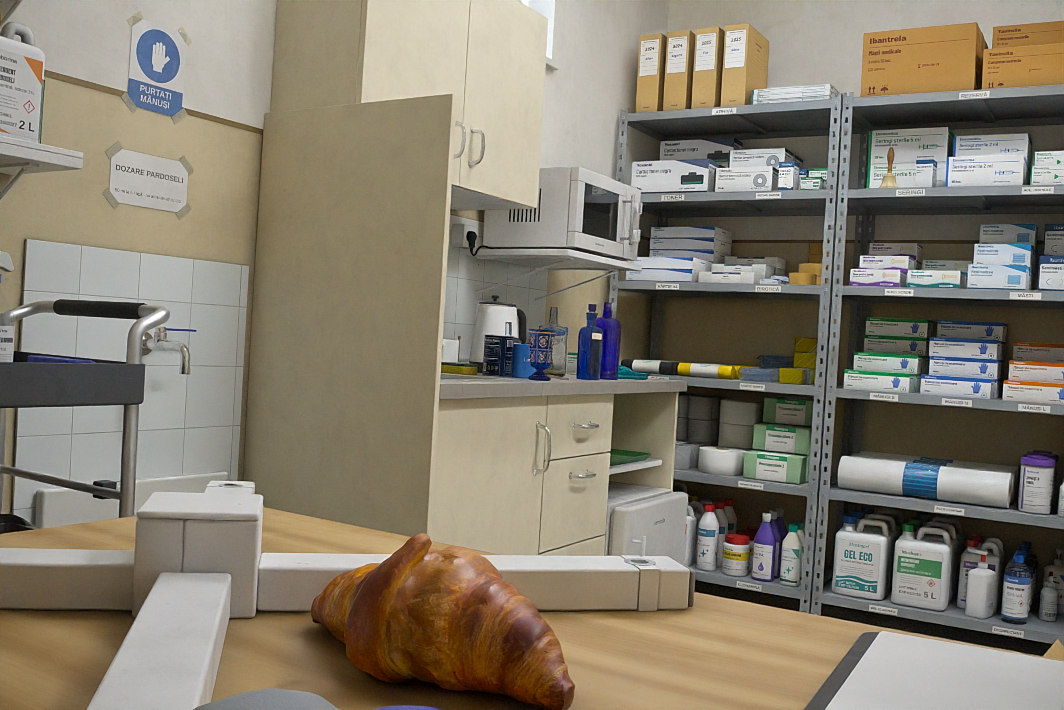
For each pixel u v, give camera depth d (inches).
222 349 95.98
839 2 163.45
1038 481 130.41
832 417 143.79
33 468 79.71
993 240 142.96
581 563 22.18
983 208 149.00
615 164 165.07
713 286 153.98
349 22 94.37
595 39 156.83
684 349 176.93
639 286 160.63
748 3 171.80
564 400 109.22
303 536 27.69
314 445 94.46
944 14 154.65
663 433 136.62
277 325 97.38
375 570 16.38
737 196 152.21
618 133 165.38
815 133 164.18
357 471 91.56
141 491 87.43
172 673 13.61
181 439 92.36
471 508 94.99
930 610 137.45
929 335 150.75
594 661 18.27
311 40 96.94
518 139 117.06
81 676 15.76
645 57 162.11
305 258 95.59
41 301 75.98
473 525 95.44
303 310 95.58
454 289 128.00
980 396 134.39
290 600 20.20
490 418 96.91
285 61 98.76
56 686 15.25
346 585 17.96
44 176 79.41
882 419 158.67
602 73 159.44
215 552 19.36
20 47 70.00
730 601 23.26
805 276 147.75
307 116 95.89
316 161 95.12
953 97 135.89
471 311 131.52
